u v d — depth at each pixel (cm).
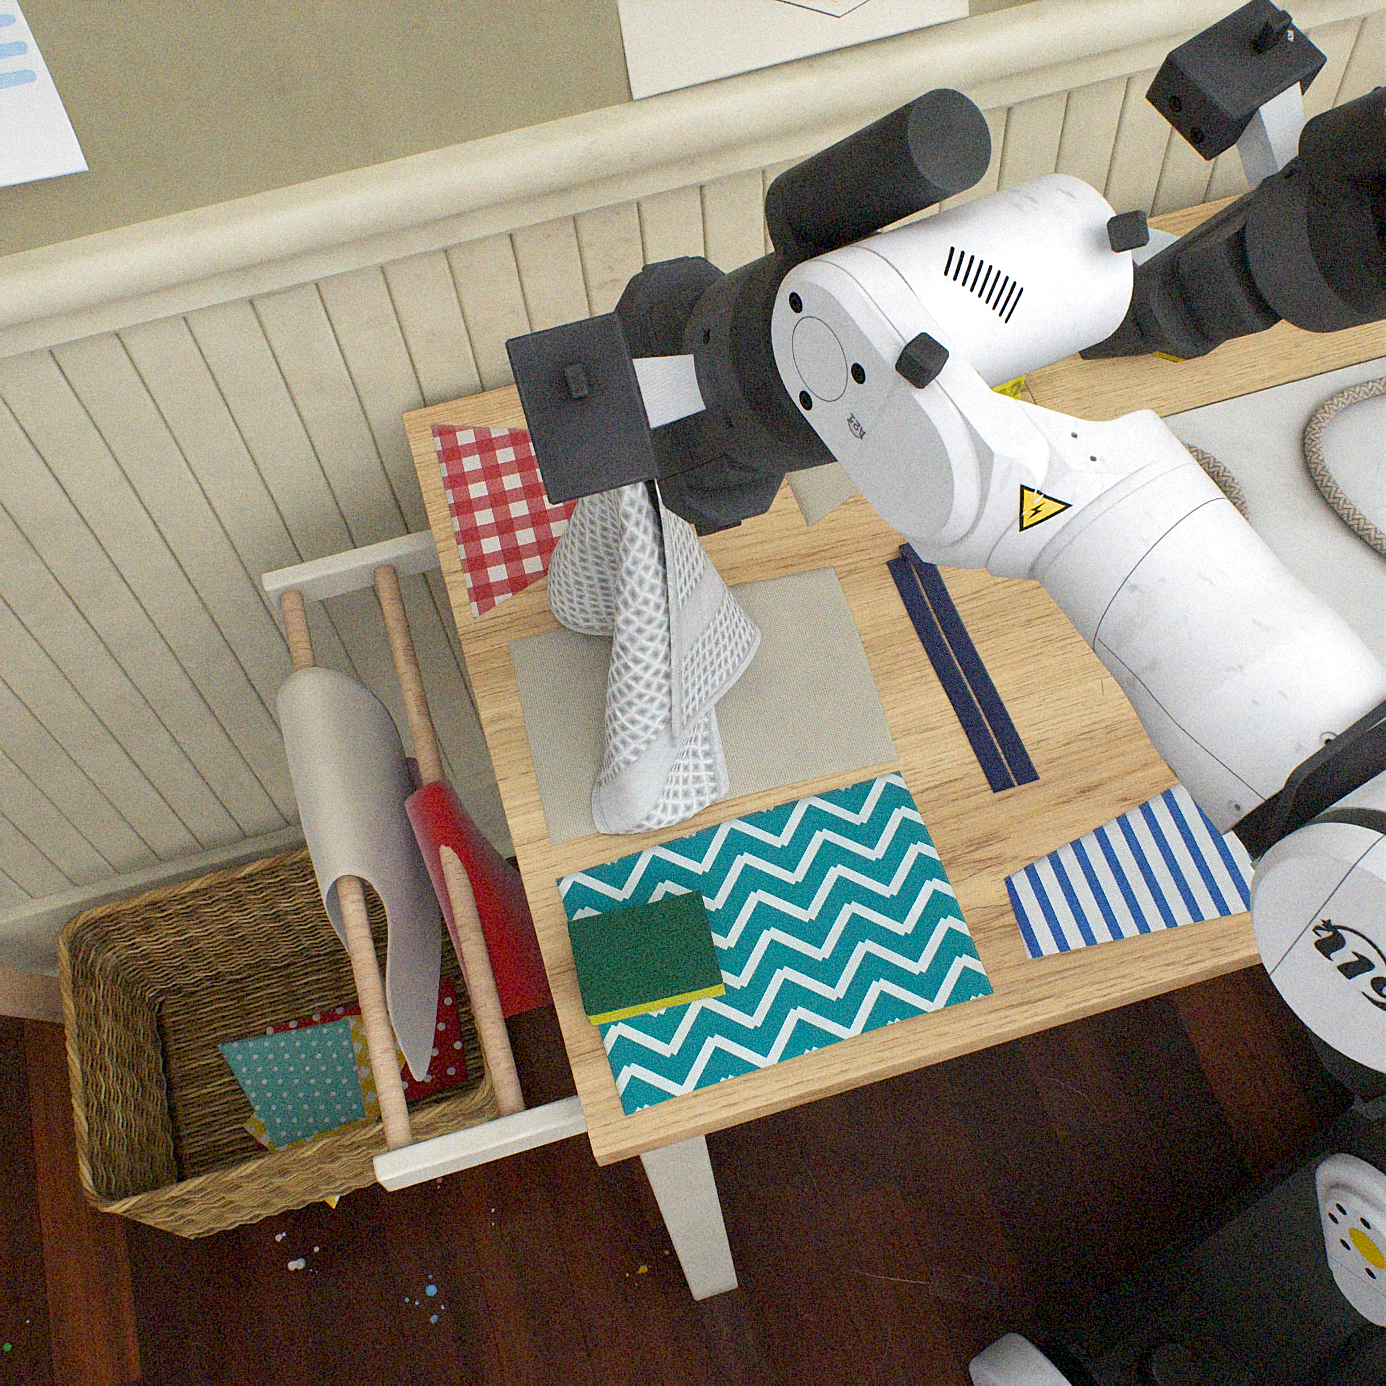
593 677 104.2
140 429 112.7
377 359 113.5
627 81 99.6
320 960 175.2
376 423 119.0
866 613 105.5
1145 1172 160.1
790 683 103.2
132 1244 162.1
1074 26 102.8
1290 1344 134.1
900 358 51.3
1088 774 99.0
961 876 96.2
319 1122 166.1
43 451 111.8
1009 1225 158.3
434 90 96.1
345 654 143.0
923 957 93.8
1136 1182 159.6
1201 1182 159.3
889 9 99.9
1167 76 76.6
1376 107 67.7
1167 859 96.0
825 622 105.3
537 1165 163.7
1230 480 107.7
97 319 101.7
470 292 110.6
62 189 94.6
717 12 97.1
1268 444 110.3
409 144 98.9
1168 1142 161.3
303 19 89.8
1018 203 56.9
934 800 98.7
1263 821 50.3
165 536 122.9
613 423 63.2
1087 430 52.3
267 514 124.0
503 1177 163.3
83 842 157.0
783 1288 156.6
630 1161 163.4
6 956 169.2
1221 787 50.7
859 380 54.0
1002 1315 154.3
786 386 57.8
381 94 95.3
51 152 91.5
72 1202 164.5
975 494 52.2
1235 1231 138.7
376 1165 96.7
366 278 106.9
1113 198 121.2
